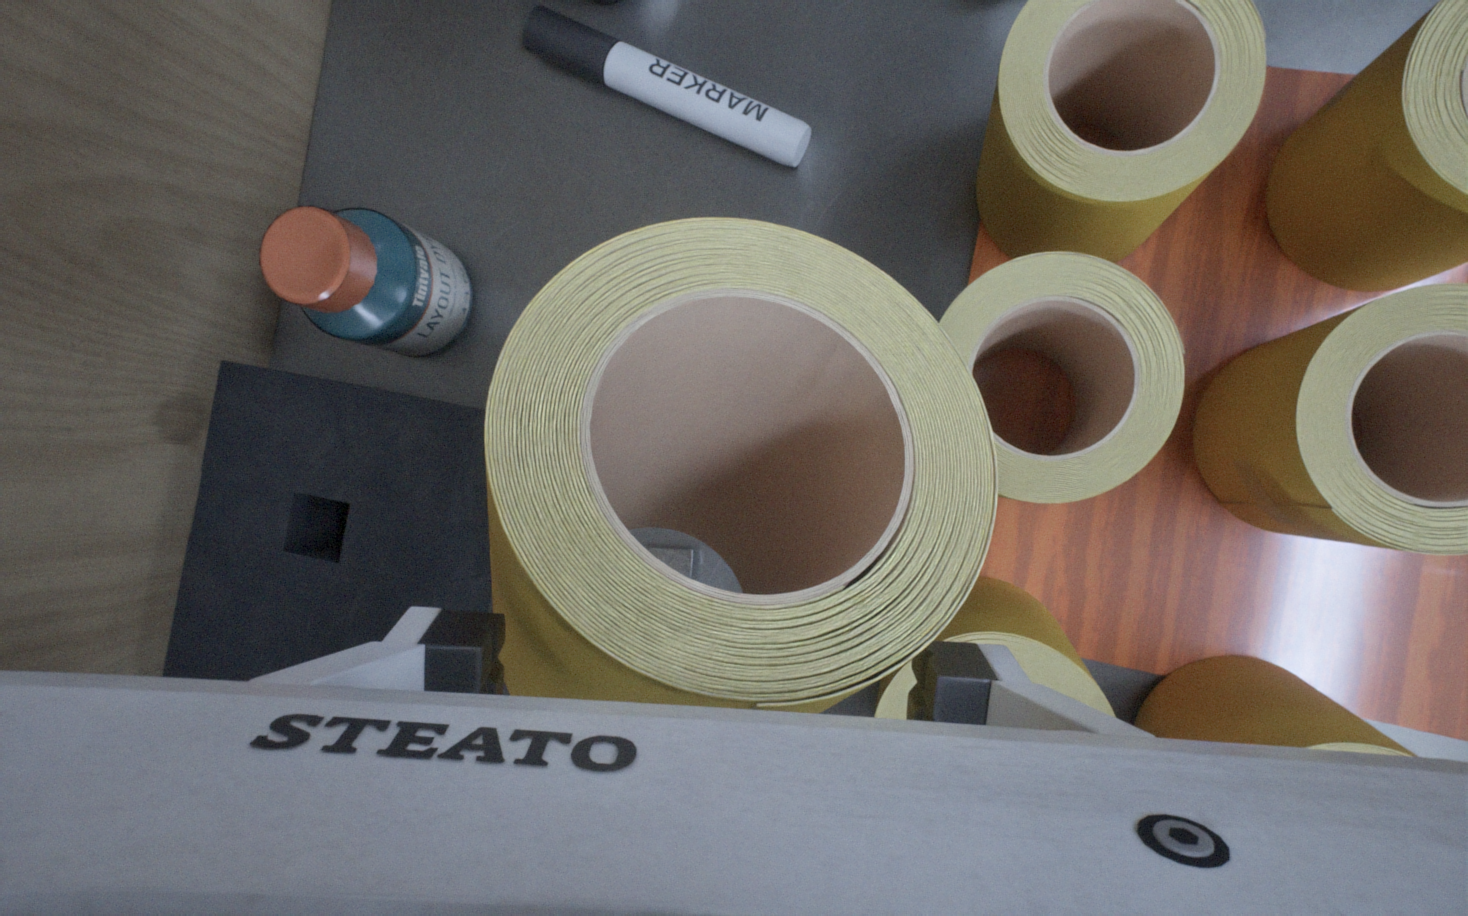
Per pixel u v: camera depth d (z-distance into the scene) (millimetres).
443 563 421
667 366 179
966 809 102
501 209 478
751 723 115
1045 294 323
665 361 177
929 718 162
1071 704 147
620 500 239
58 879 83
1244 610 422
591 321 156
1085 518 432
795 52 458
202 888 83
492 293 478
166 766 99
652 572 142
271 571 428
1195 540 425
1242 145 425
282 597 427
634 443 207
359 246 397
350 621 422
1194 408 426
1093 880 93
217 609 431
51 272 373
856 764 109
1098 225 351
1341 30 423
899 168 450
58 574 401
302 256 392
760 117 440
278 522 428
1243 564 422
